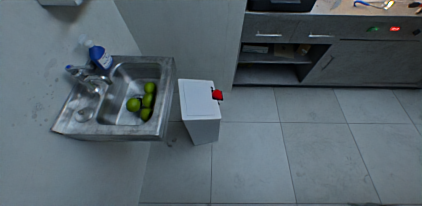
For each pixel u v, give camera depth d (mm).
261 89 1750
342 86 1751
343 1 1024
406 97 1732
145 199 1225
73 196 653
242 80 1634
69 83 629
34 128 509
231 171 1333
